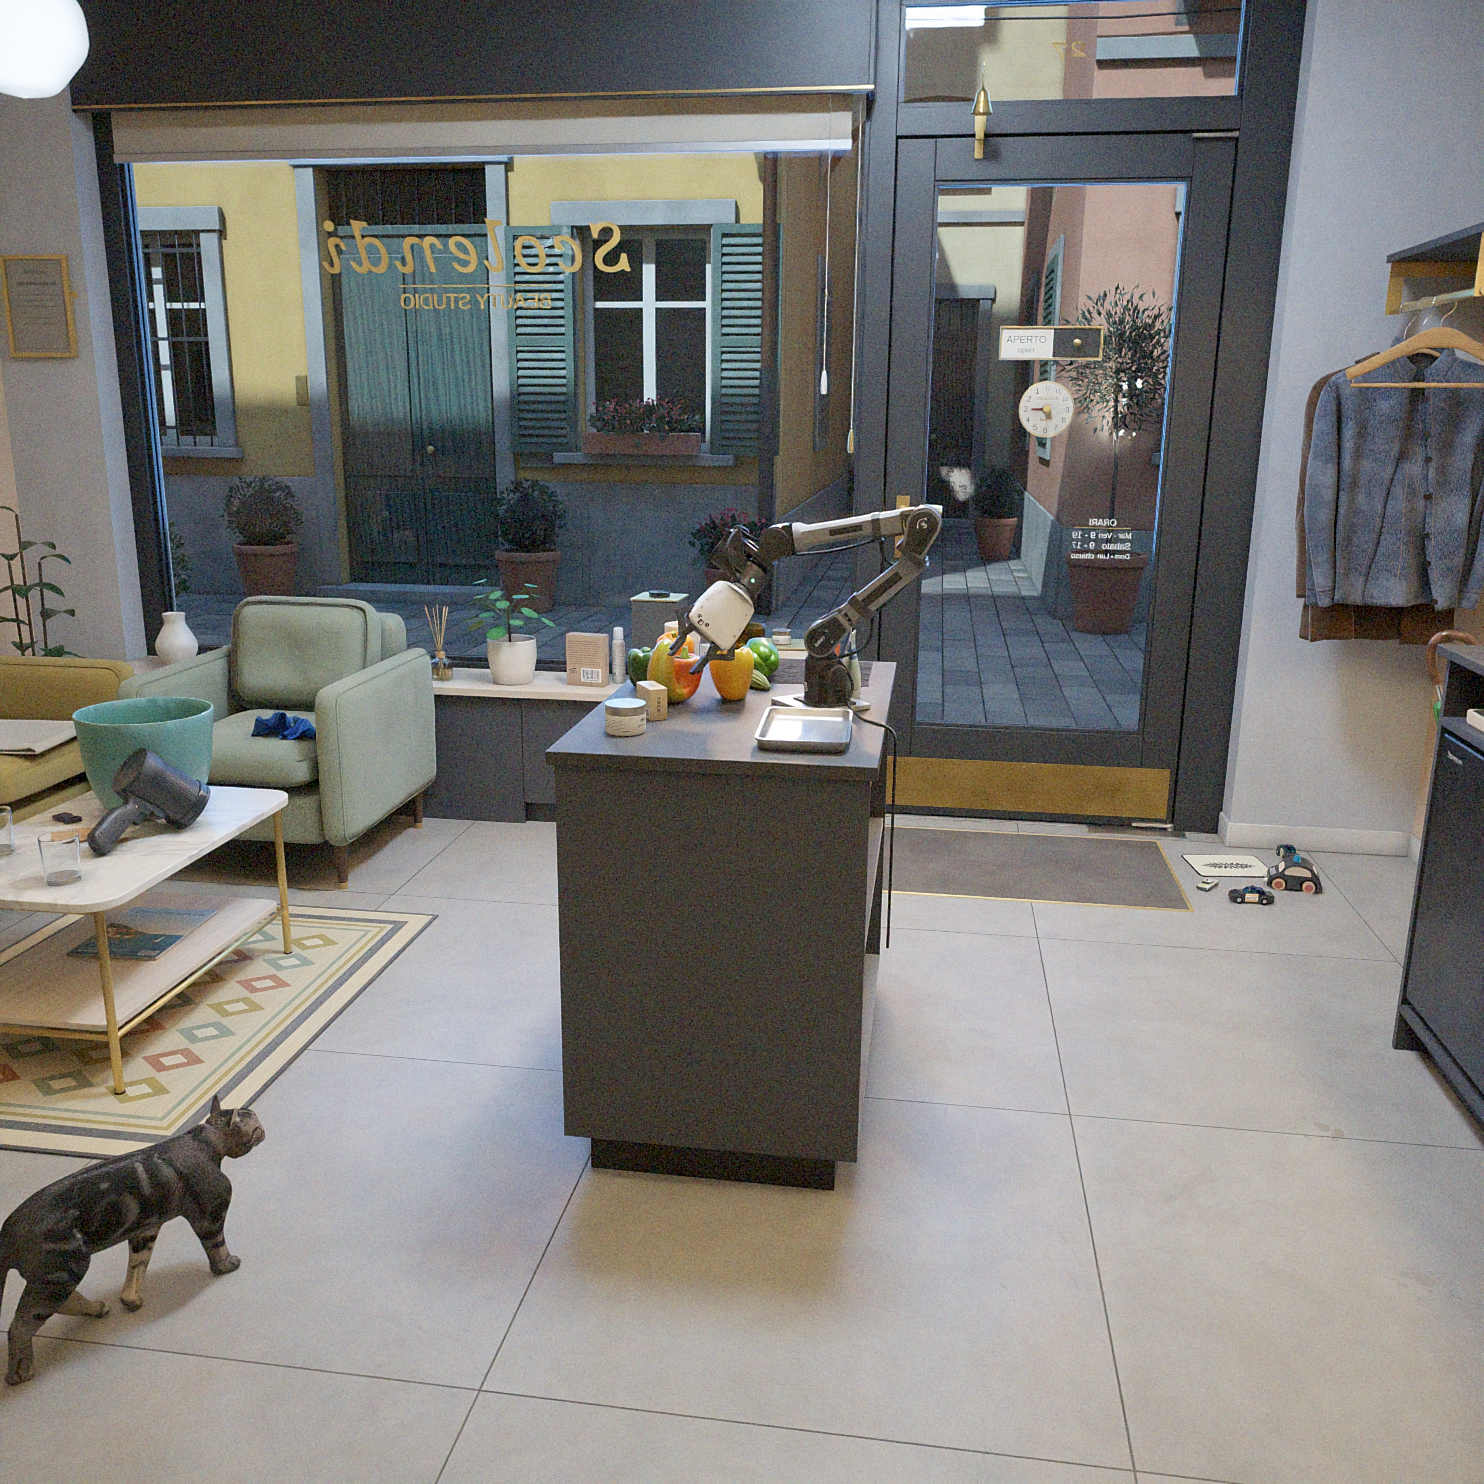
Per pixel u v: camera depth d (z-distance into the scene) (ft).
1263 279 12.705
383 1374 6.117
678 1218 7.316
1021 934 11.333
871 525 7.767
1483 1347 6.365
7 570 14.720
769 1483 5.518
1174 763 14.013
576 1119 7.608
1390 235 12.098
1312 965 10.755
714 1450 5.690
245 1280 6.763
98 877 8.571
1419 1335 6.444
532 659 14.040
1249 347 12.870
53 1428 5.776
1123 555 13.647
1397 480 11.450
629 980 7.340
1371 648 13.002
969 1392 6.041
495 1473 5.556
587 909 7.273
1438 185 11.942
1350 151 11.983
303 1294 6.661
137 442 14.865
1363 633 12.399
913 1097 8.628
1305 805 13.472
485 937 11.157
